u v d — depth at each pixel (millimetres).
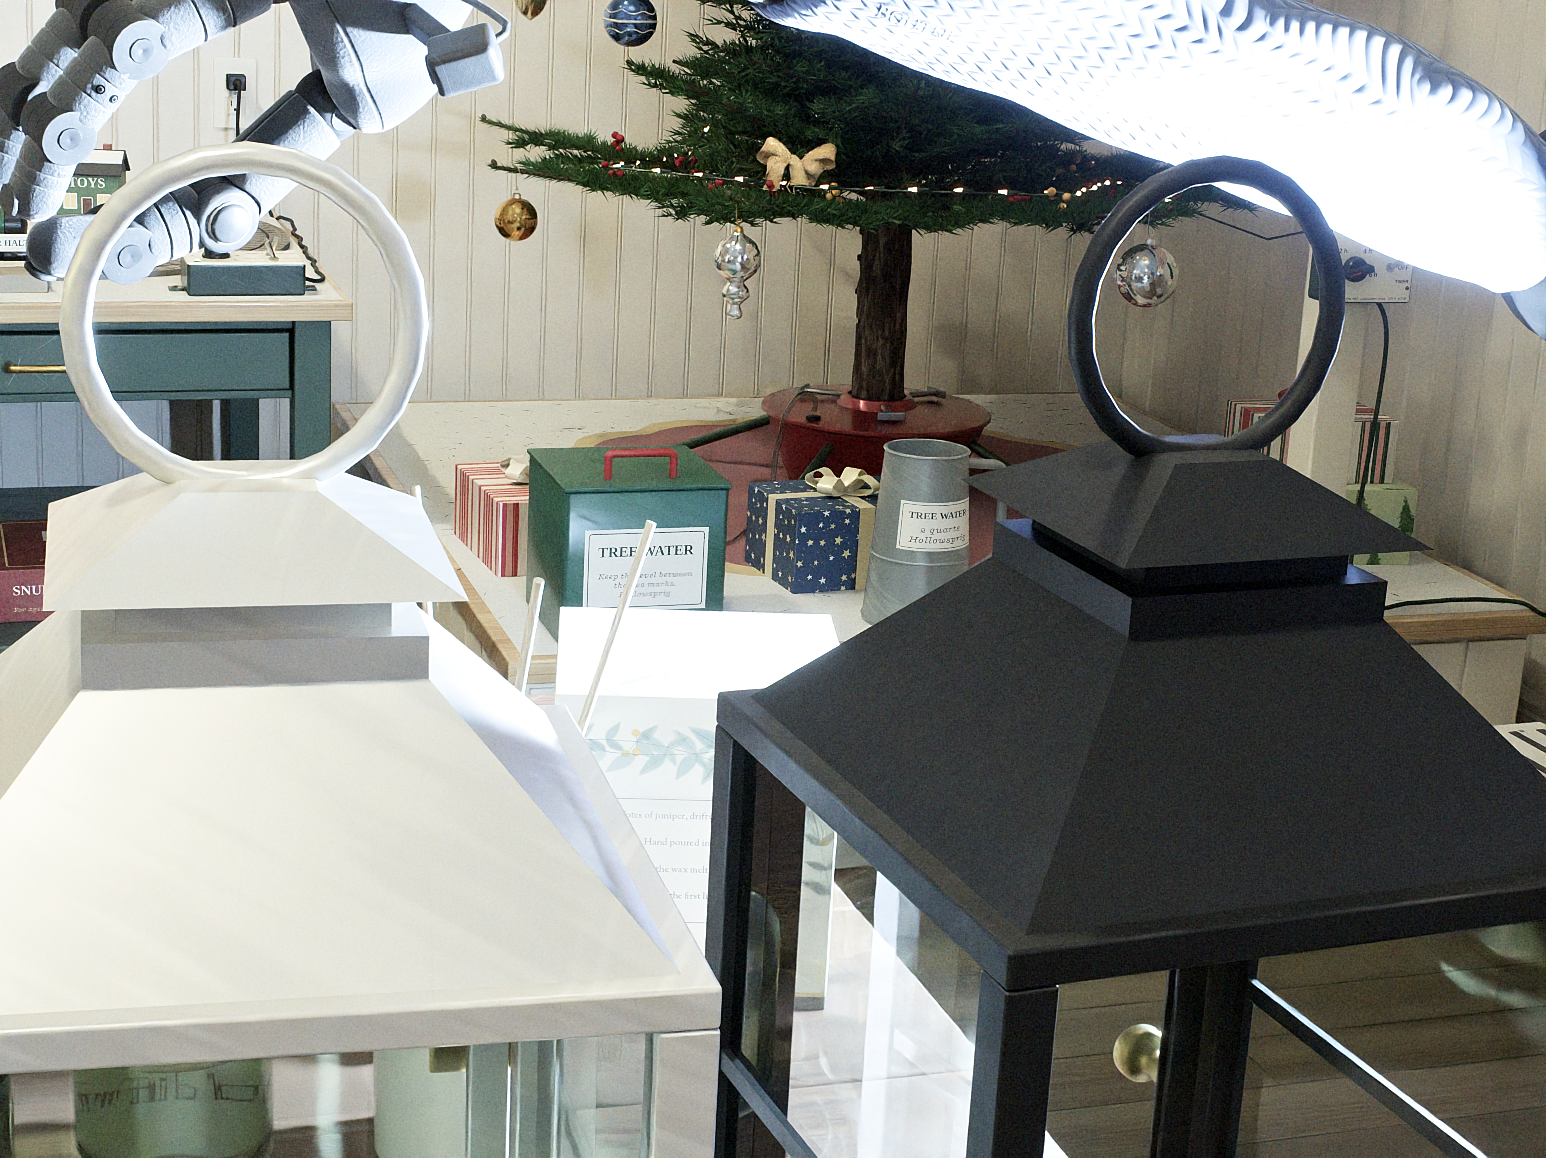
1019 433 4259
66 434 4206
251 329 3365
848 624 3138
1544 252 1125
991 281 4641
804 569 3250
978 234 4607
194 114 4129
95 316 3245
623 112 4345
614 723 937
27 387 3273
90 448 4225
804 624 1033
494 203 4320
